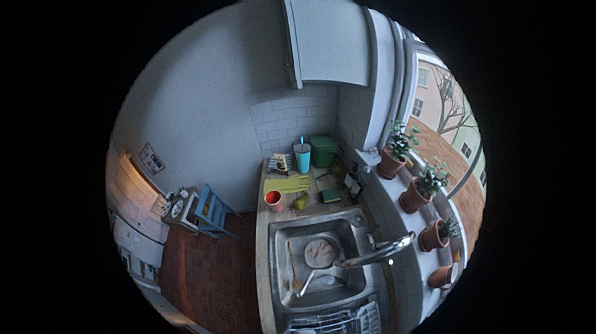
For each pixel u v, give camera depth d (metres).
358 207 0.500
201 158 0.759
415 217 0.226
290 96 0.537
